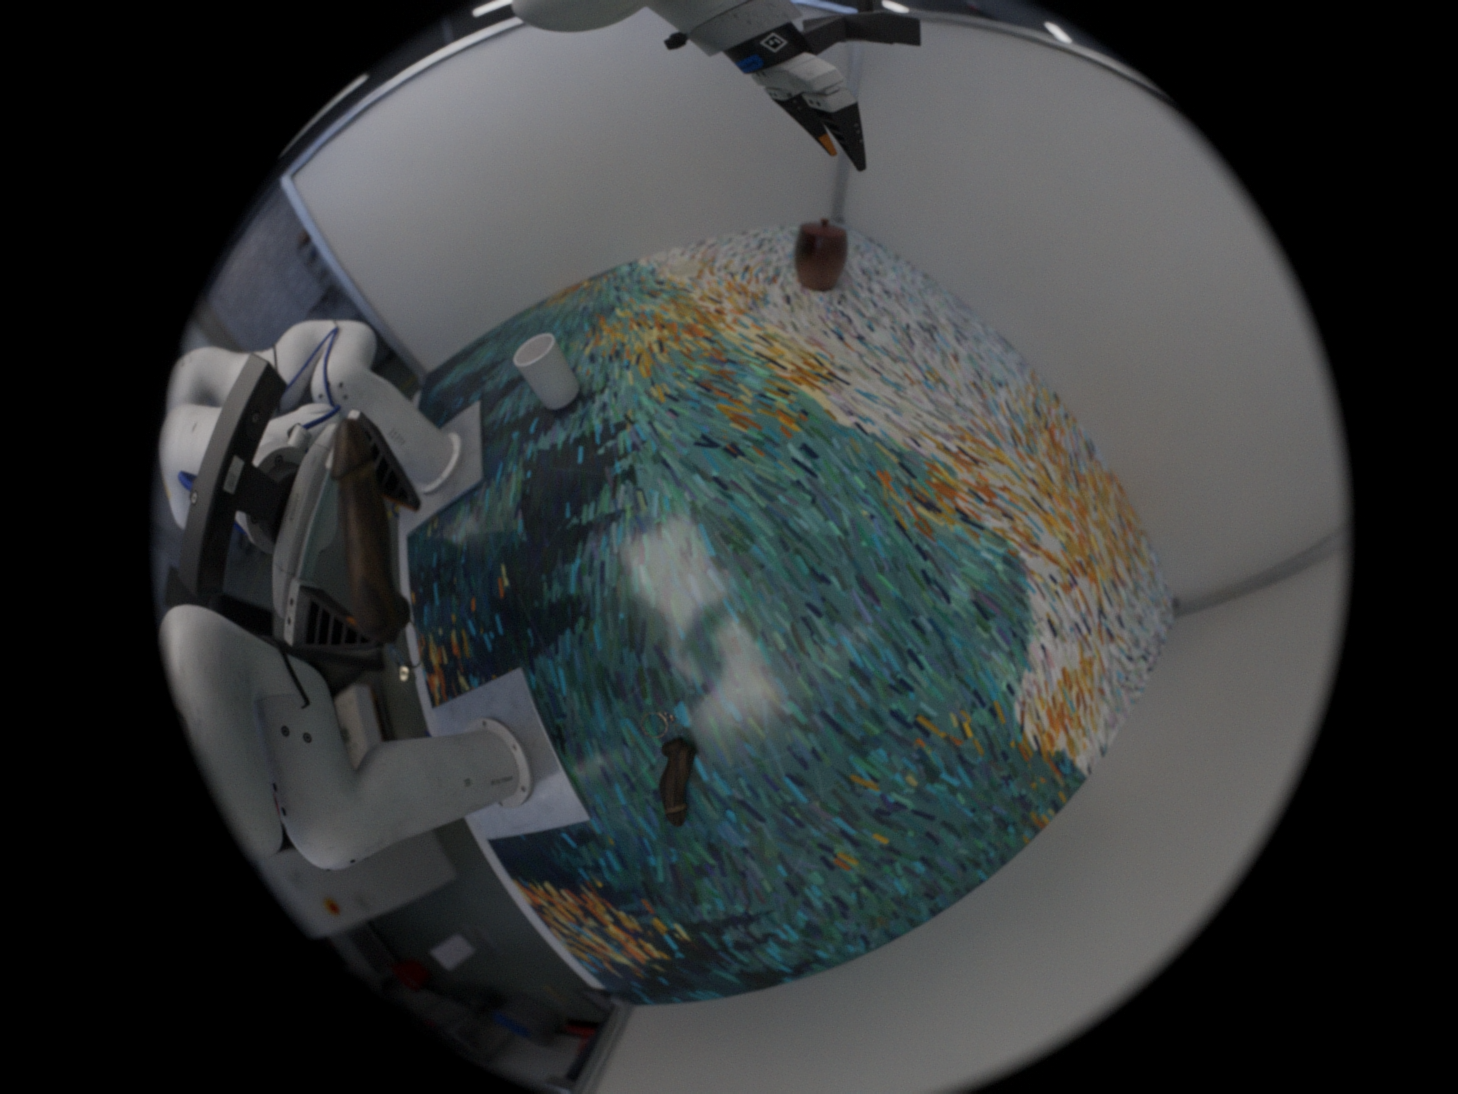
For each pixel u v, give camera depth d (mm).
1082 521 418
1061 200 239
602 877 260
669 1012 135
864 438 465
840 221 754
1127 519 418
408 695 980
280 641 400
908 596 387
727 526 421
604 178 441
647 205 553
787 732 337
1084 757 284
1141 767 187
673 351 533
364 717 761
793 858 279
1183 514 302
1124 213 147
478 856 730
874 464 450
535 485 447
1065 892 122
